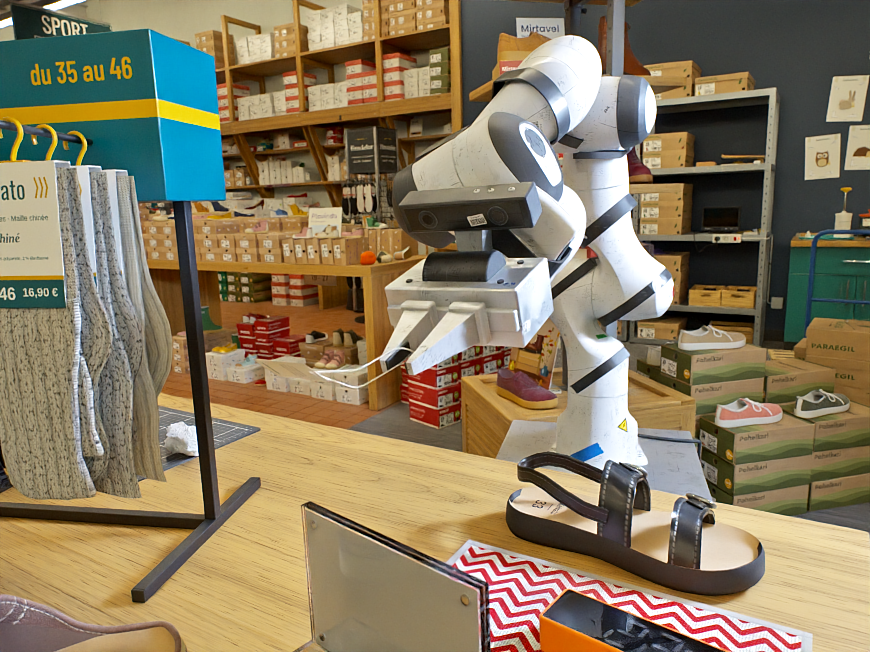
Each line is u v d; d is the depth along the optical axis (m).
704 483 1.116
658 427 2.205
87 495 0.485
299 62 6.865
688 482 1.122
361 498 0.700
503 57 2.028
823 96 4.478
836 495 2.277
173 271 4.727
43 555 0.603
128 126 0.525
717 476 2.226
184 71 0.556
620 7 1.975
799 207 4.669
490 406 2.253
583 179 1.054
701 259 5.074
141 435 0.549
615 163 1.041
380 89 6.402
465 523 0.639
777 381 2.383
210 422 0.625
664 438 1.313
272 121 7.184
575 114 0.802
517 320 0.505
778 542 0.587
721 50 4.751
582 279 1.135
